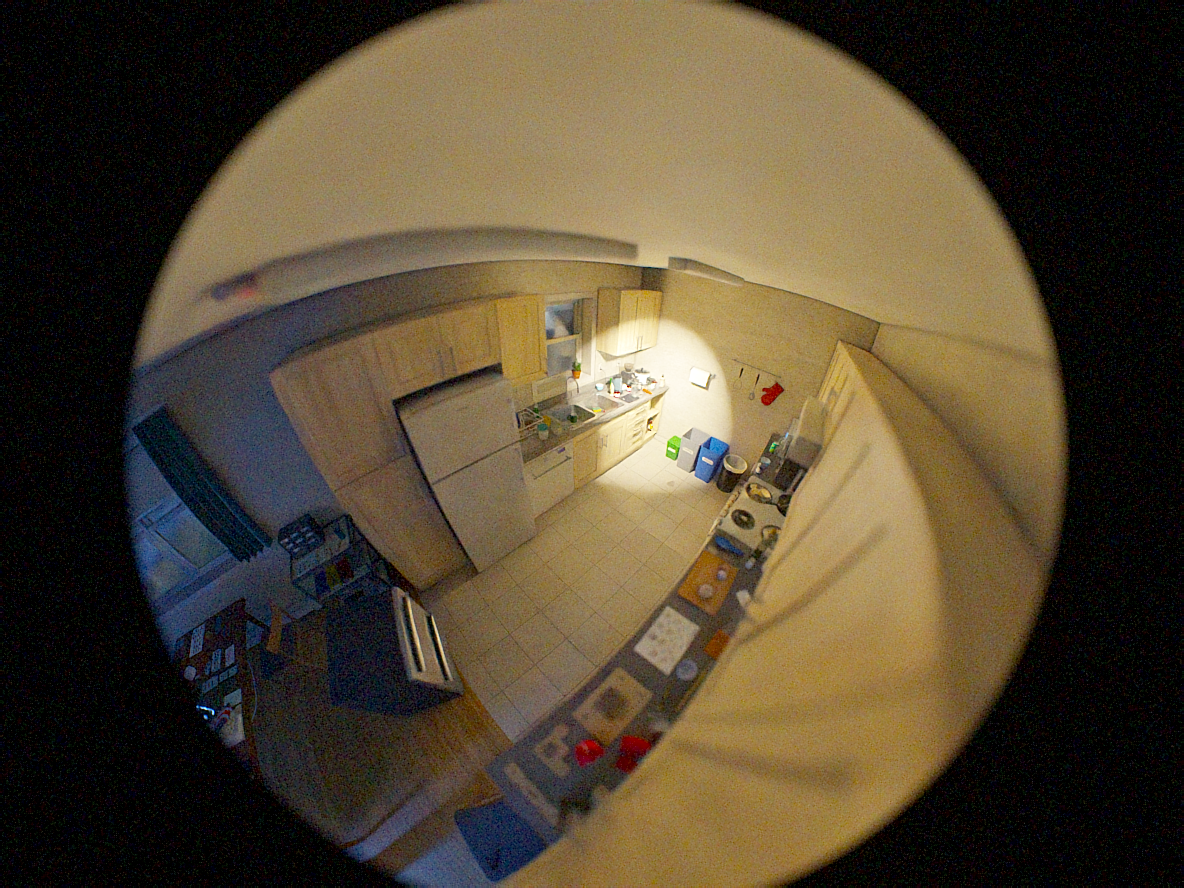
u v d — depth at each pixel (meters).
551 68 0.060
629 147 0.162
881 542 0.253
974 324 0.222
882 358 1.244
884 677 0.111
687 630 1.136
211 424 0.662
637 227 0.567
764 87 0.052
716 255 0.880
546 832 0.403
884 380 0.732
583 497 3.093
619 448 3.337
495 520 2.067
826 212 0.188
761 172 0.157
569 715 0.817
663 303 2.983
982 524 0.148
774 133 0.092
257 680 0.802
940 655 0.071
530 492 2.451
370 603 1.141
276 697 0.796
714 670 0.593
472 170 0.192
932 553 0.140
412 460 1.456
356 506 1.251
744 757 0.189
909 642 0.109
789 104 0.058
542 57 0.051
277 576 1.229
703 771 0.232
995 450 0.215
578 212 0.437
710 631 1.122
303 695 0.933
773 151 0.115
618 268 2.656
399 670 0.895
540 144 0.155
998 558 0.103
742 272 1.377
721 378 2.916
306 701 0.909
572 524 2.775
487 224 0.487
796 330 2.064
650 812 0.210
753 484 2.017
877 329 1.480
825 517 0.564
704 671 0.948
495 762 0.617
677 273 2.658
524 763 0.631
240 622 0.735
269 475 1.076
